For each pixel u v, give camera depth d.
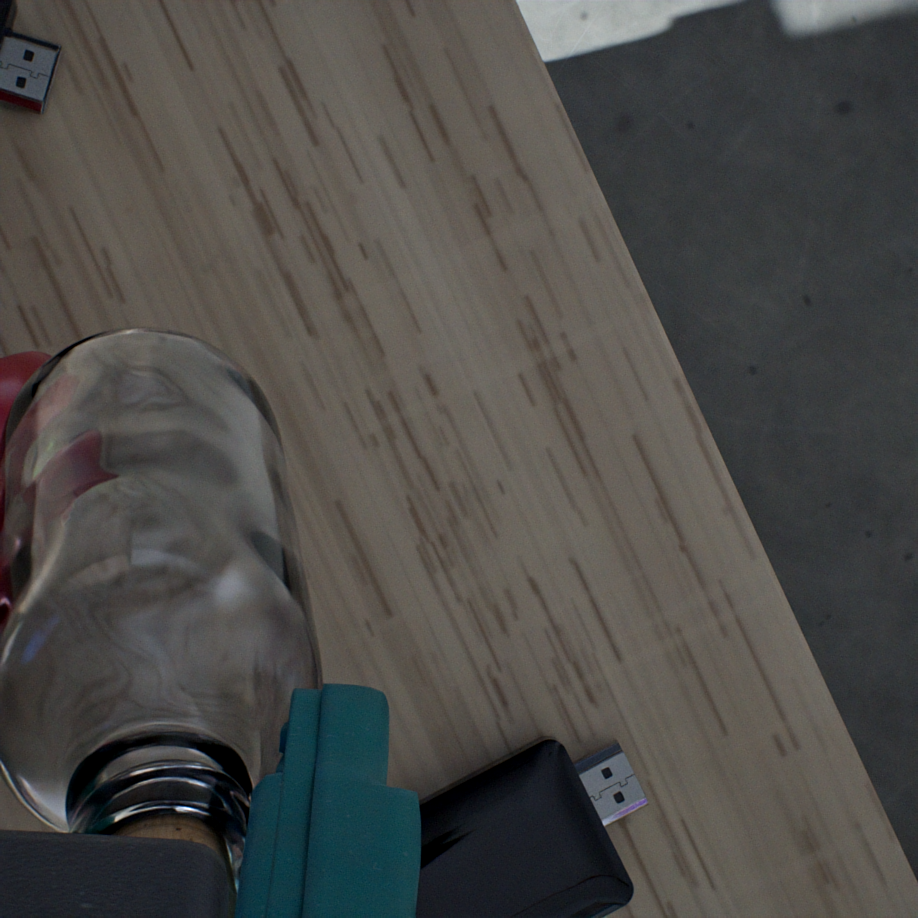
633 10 1.381
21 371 0.340
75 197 0.410
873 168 1.389
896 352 1.387
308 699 0.230
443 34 0.416
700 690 0.416
